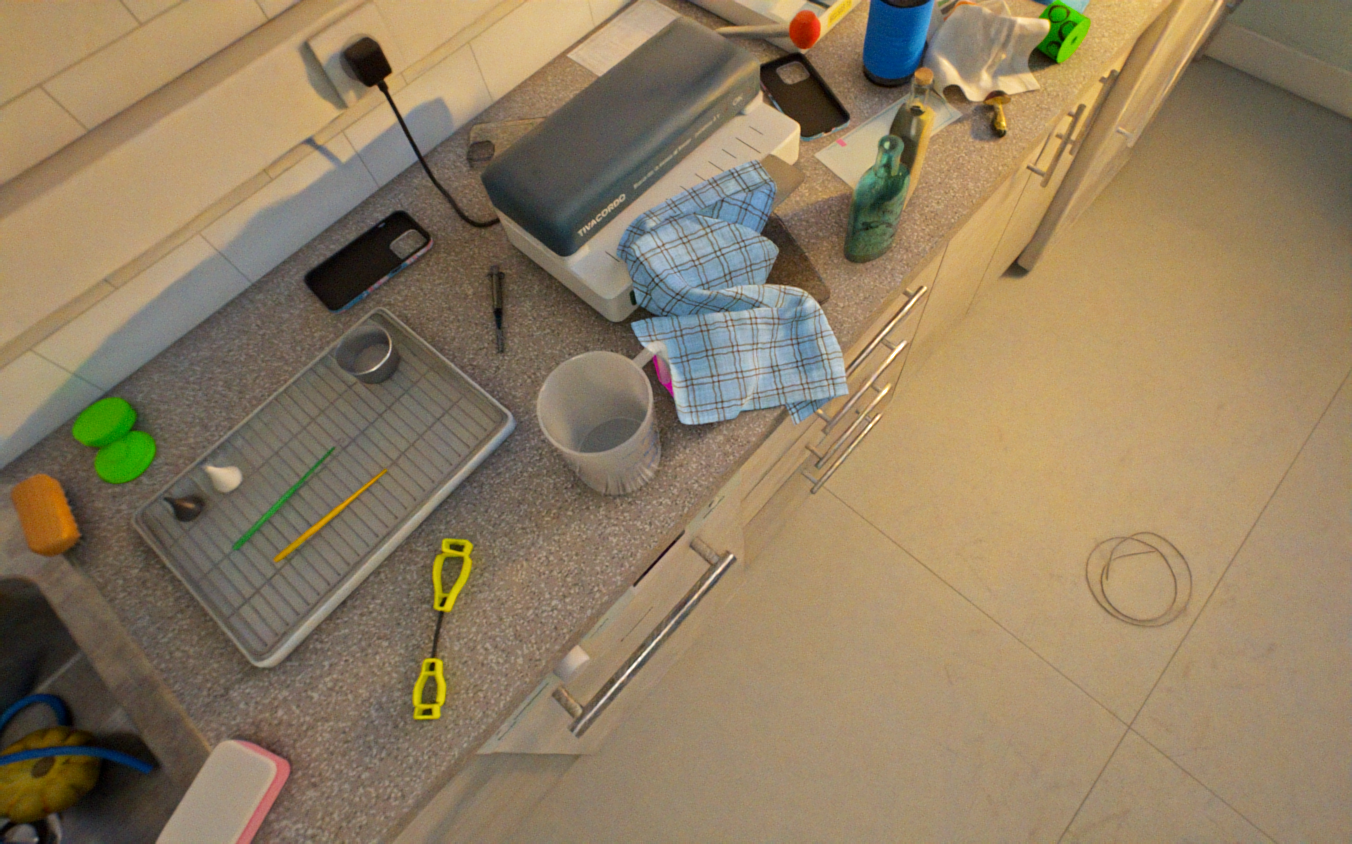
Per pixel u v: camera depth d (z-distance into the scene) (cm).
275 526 75.7
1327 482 167.4
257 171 79.8
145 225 74.6
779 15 105.6
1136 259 195.8
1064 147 116.0
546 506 78.0
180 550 77.4
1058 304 191.0
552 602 73.6
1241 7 212.7
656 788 147.2
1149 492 168.3
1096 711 149.3
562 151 81.3
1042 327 188.3
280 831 66.0
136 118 70.4
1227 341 184.0
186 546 77.6
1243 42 217.4
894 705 151.7
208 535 75.6
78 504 80.7
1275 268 192.5
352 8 77.2
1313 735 145.7
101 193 70.0
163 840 63.3
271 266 92.9
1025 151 97.2
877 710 151.4
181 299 86.6
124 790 83.7
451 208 96.3
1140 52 132.5
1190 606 157.2
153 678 71.9
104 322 81.6
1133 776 144.0
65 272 71.7
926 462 174.1
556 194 78.7
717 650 158.1
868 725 150.3
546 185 79.3
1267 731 146.3
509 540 76.6
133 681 72.0
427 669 70.9
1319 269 191.7
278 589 75.1
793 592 162.6
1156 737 146.8
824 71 103.8
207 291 88.5
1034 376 182.4
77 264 72.1
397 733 69.0
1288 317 186.1
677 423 81.4
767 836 142.7
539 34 103.0
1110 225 201.0
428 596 74.4
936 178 94.5
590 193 79.1
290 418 83.6
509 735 87.2
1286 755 144.4
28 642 84.8
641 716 153.2
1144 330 186.5
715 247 82.4
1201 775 143.6
